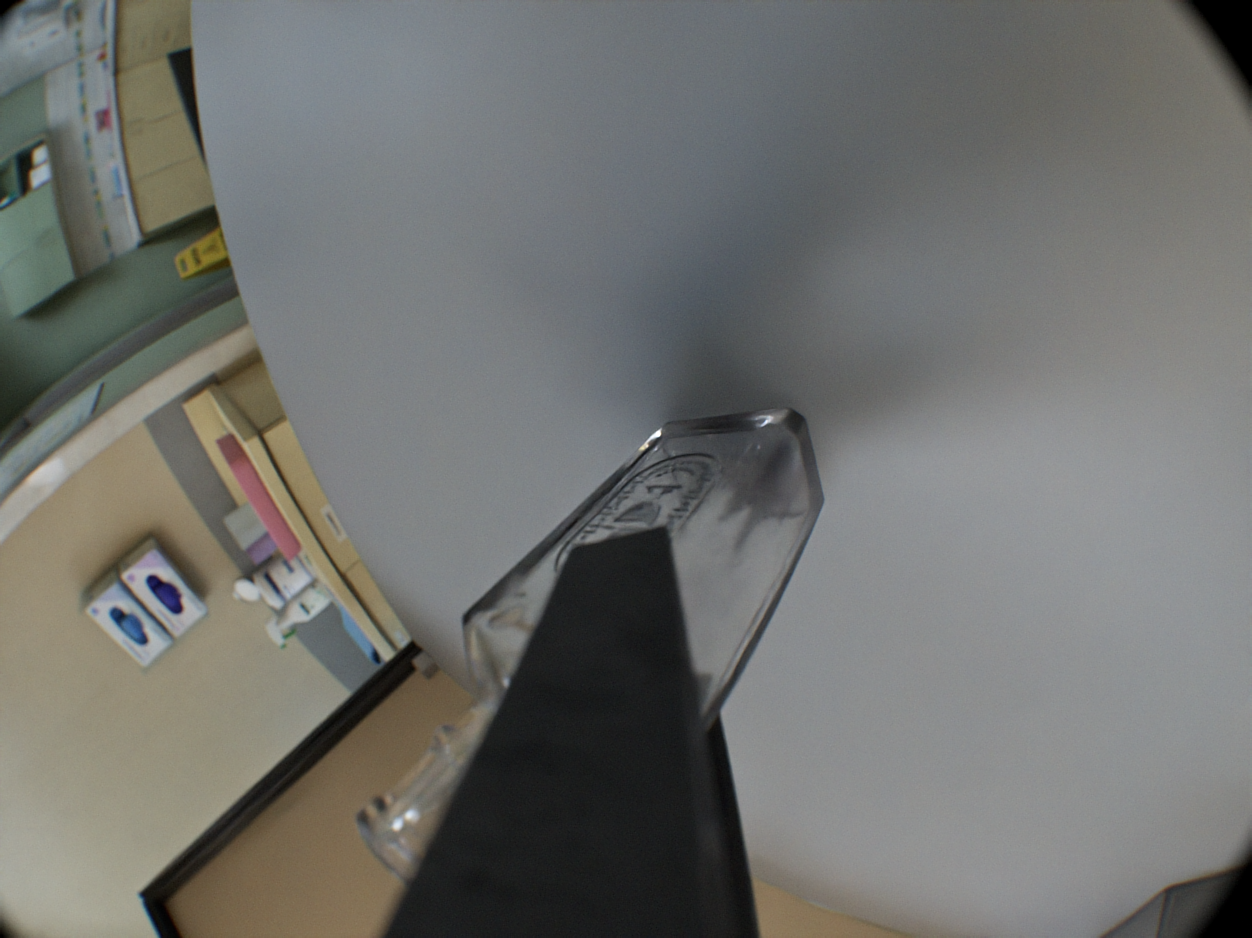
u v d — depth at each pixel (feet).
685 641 0.167
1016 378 0.231
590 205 0.371
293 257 0.825
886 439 0.328
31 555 1.470
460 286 0.540
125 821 2.025
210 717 3.142
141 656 2.301
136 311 6.826
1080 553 0.241
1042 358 0.210
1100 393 0.186
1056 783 0.333
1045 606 0.283
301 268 0.824
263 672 3.690
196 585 2.913
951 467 0.300
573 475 0.618
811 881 1.243
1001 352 0.231
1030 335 0.210
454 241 0.499
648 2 0.221
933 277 0.239
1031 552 0.277
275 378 1.511
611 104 0.298
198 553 2.891
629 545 0.245
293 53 0.442
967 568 0.329
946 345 0.258
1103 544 0.221
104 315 6.058
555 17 0.262
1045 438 0.233
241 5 0.417
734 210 0.302
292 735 4.140
